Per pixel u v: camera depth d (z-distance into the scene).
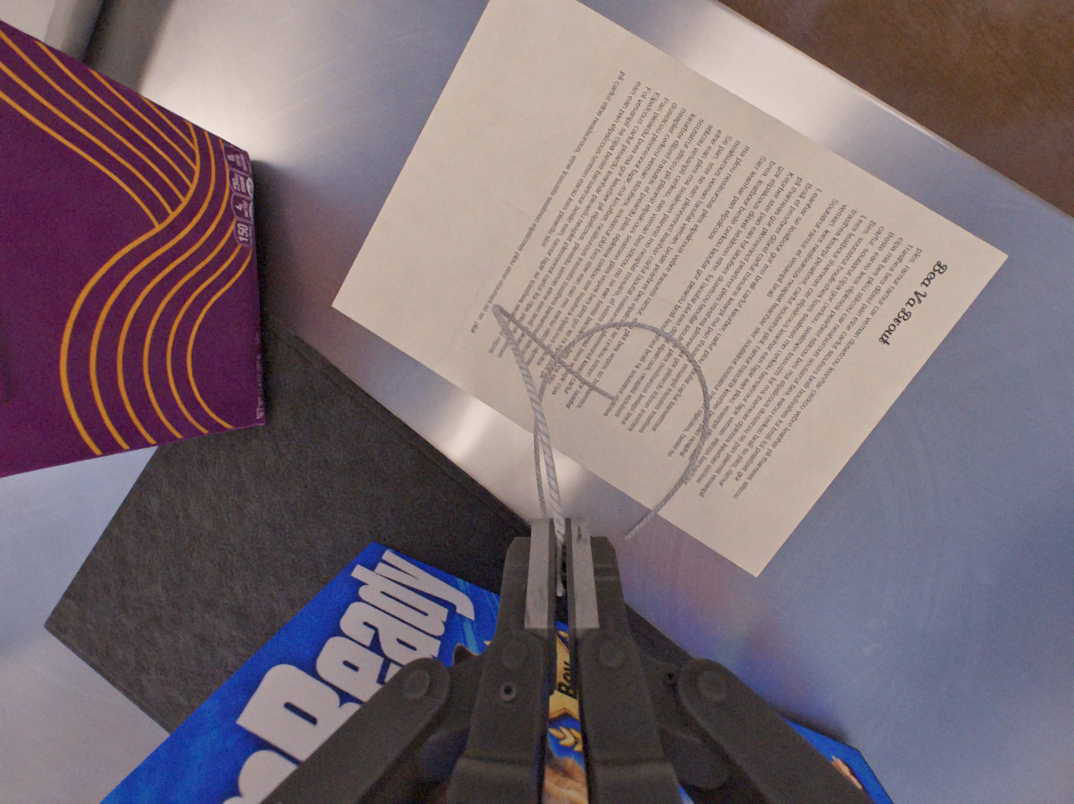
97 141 0.169
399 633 0.202
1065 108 0.564
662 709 0.079
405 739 0.072
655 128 0.221
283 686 0.160
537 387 0.243
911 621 0.233
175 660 0.288
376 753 0.070
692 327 0.229
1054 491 0.218
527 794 0.061
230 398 0.226
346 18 0.232
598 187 0.227
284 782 0.067
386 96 0.235
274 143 0.245
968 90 0.574
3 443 0.147
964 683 0.234
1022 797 0.237
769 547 0.238
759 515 0.236
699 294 0.227
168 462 0.271
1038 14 0.556
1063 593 0.223
